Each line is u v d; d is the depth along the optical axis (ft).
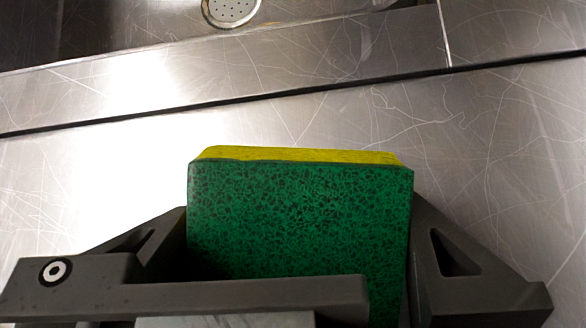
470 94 0.729
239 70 0.823
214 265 0.448
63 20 2.129
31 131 0.896
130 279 0.341
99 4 2.109
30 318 0.323
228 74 0.825
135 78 0.863
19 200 0.846
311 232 0.443
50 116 0.881
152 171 0.806
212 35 0.854
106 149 0.836
